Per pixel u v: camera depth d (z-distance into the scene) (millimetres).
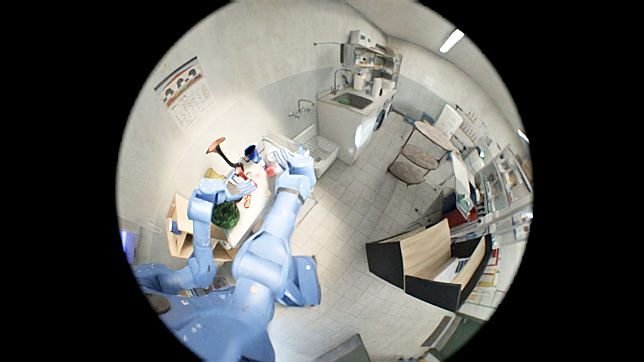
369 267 1092
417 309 720
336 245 1345
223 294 211
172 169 284
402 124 2384
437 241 521
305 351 486
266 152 777
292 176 372
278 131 1067
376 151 1937
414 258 504
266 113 815
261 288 156
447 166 1841
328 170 1782
